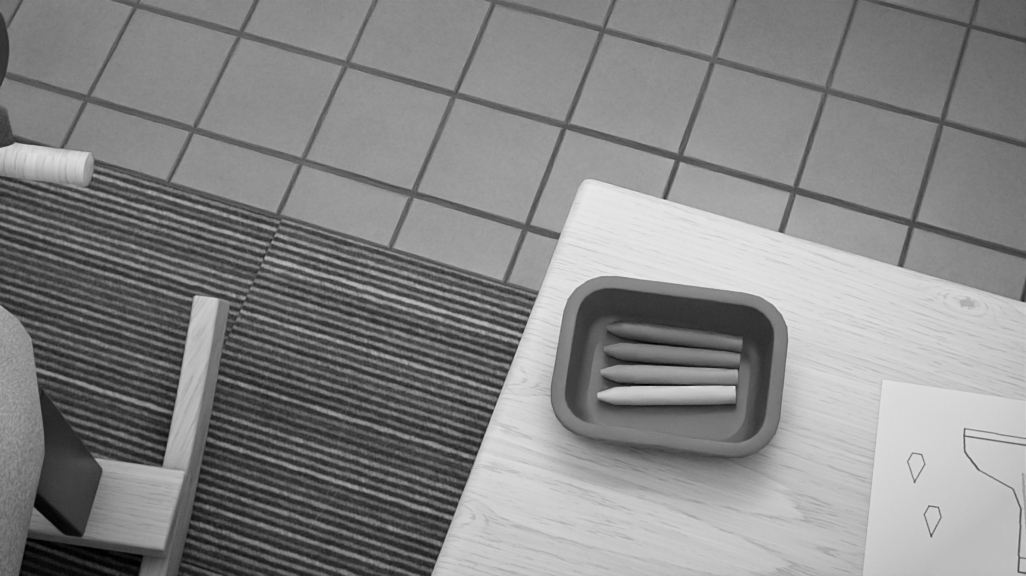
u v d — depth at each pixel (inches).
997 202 81.31
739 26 85.78
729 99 84.05
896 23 85.61
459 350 78.88
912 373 57.37
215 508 76.04
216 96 84.90
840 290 58.70
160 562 73.08
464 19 86.39
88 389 78.57
